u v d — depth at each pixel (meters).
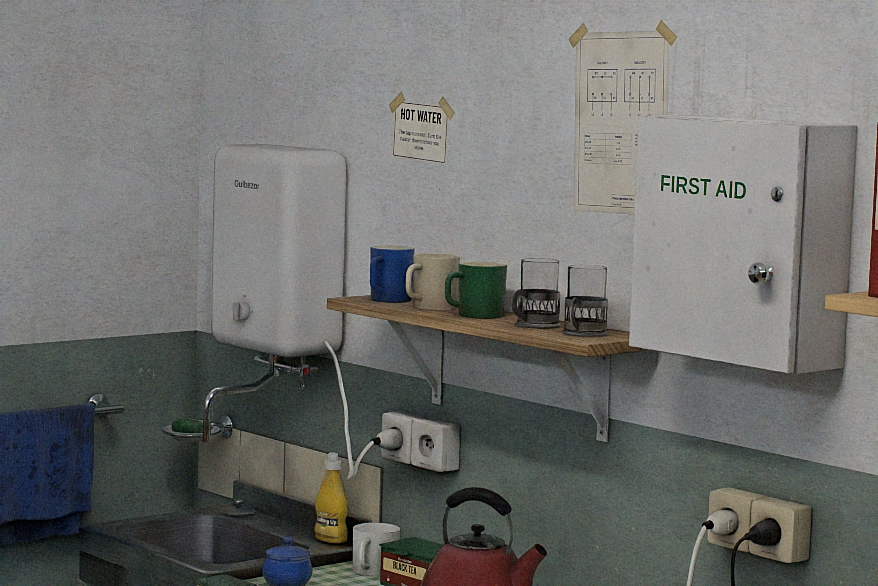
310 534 4.007
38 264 4.076
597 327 3.333
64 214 4.103
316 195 3.869
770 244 3.003
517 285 3.602
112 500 4.252
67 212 4.107
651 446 3.384
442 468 3.715
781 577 3.193
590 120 3.444
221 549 4.135
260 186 3.890
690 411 3.316
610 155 3.415
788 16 3.121
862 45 3.021
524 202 3.577
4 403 4.060
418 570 3.625
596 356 3.467
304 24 4.012
